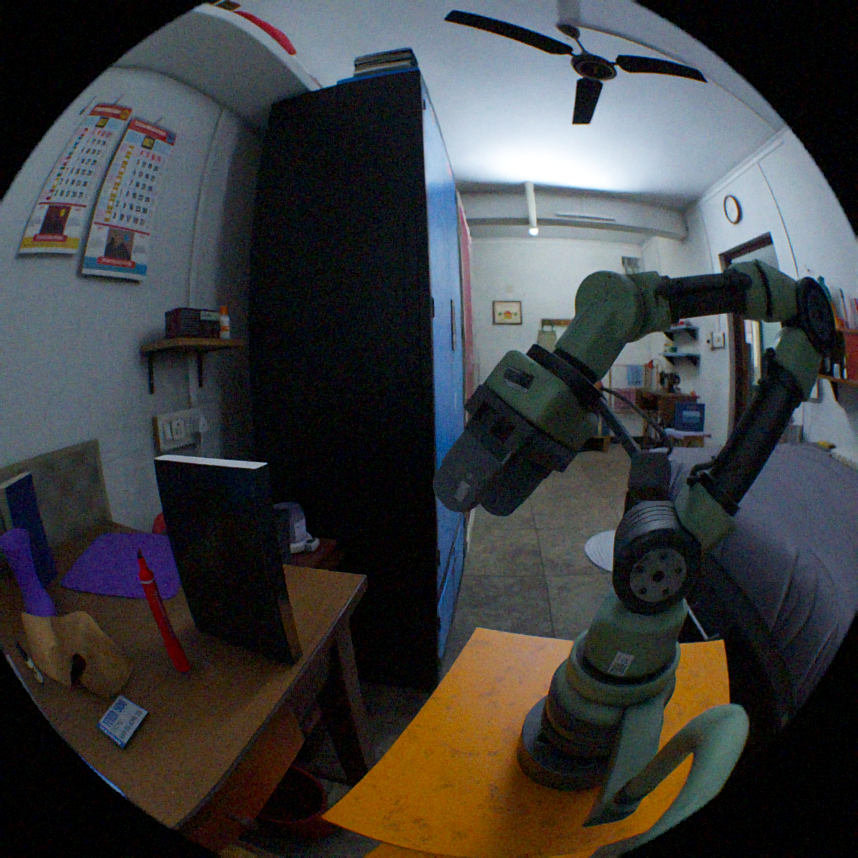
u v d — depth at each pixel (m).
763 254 3.164
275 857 0.142
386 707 1.030
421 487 1.008
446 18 0.697
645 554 0.245
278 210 0.967
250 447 1.319
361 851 0.370
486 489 0.265
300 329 1.006
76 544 0.510
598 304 0.255
